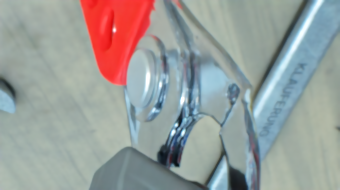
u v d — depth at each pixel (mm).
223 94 120
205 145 283
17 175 275
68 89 246
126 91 159
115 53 163
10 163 269
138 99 142
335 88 272
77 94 248
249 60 252
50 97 247
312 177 314
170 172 117
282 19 241
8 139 259
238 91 116
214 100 123
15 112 249
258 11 236
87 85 246
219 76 122
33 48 229
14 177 275
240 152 112
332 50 256
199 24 134
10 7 215
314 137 293
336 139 297
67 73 240
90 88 247
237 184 113
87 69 240
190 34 134
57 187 285
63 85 244
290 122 282
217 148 286
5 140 259
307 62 248
